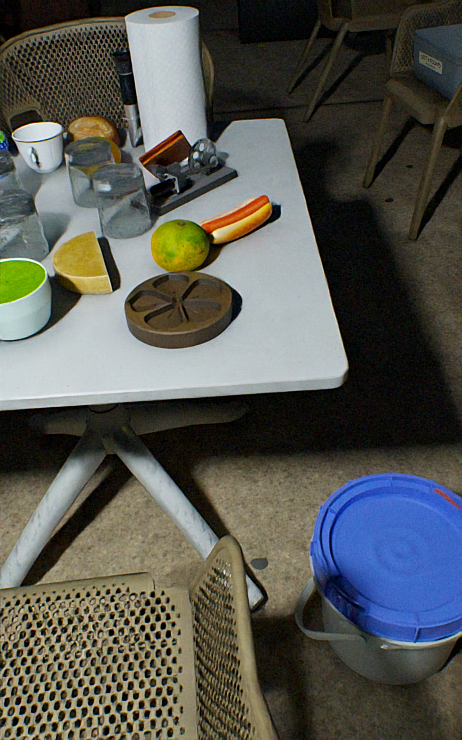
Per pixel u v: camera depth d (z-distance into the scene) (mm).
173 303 805
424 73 2261
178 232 849
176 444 1642
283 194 1051
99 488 1547
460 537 1117
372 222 2453
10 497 1541
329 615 1151
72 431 1431
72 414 1413
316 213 2532
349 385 1773
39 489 1555
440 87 2177
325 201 2604
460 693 1149
